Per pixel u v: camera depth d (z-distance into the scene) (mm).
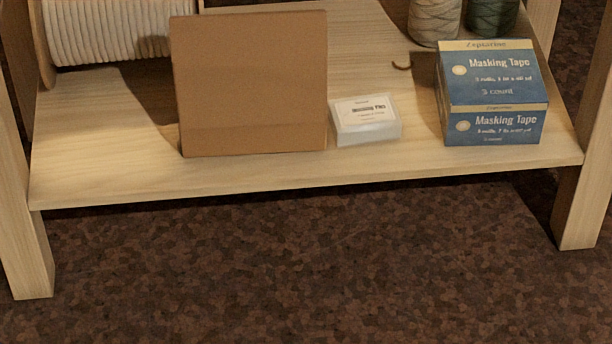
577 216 1482
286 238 1550
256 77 1292
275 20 1259
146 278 1499
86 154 1385
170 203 1595
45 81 1389
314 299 1476
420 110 1446
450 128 1373
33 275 1434
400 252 1534
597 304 1473
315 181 1364
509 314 1461
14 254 1398
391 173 1370
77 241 1543
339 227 1565
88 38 1378
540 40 1650
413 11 1501
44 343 1423
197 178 1358
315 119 1340
